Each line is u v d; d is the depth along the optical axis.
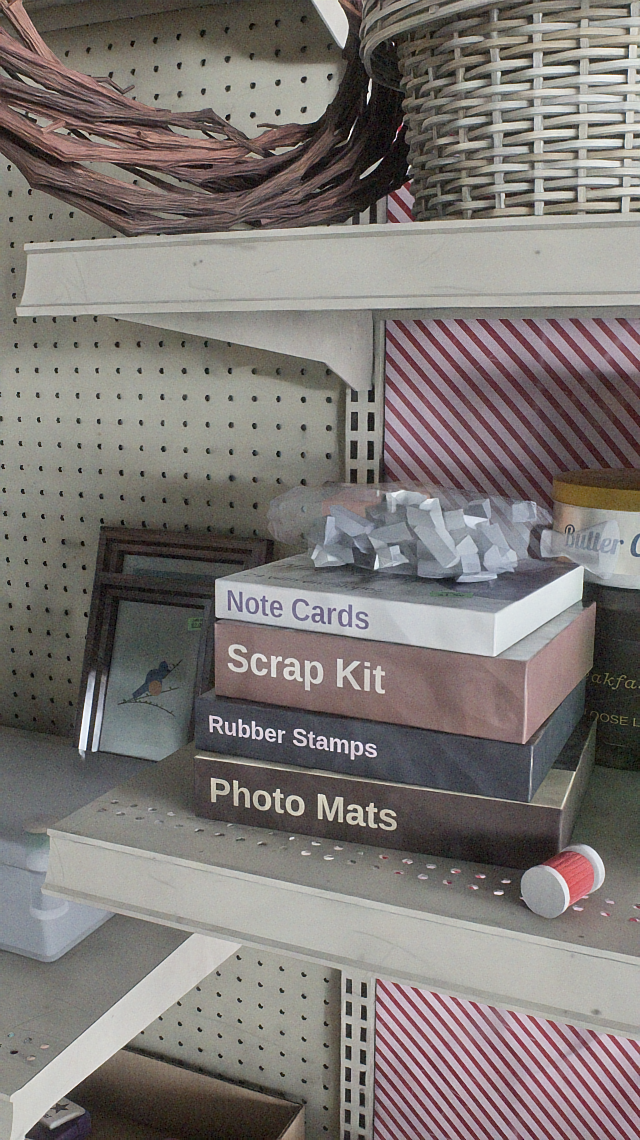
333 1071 1.110
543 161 0.483
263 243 0.473
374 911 0.505
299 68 0.935
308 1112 1.133
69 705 1.168
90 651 1.050
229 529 1.046
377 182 0.599
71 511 1.121
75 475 1.110
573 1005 0.466
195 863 0.542
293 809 0.572
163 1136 1.189
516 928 0.478
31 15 1.020
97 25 1.009
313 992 1.102
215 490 1.045
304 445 0.997
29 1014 0.665
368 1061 1.075
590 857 0.503
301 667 0.568
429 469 0.948
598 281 0.413
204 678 0.997
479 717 0.528
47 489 1.129
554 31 0.466
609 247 0.413
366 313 0.921
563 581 0.607
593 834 0.574
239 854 0.551
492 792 0.532
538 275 0.424
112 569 1.083
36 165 0.483
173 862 0.547
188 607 1.024
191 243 0.487
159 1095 1.191
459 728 0.534
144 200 0.501
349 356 0.895
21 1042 0.637
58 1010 0.670
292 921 0.523
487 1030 1.022
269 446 1.012
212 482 1.045
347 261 0.458
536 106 0.477
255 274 0.475
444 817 0.542
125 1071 1.206
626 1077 0.971
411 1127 1.078
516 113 0.483
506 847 0.534
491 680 0.522
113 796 0.623
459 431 0.931
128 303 0.496
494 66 0.482
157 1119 1.199
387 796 0.551
